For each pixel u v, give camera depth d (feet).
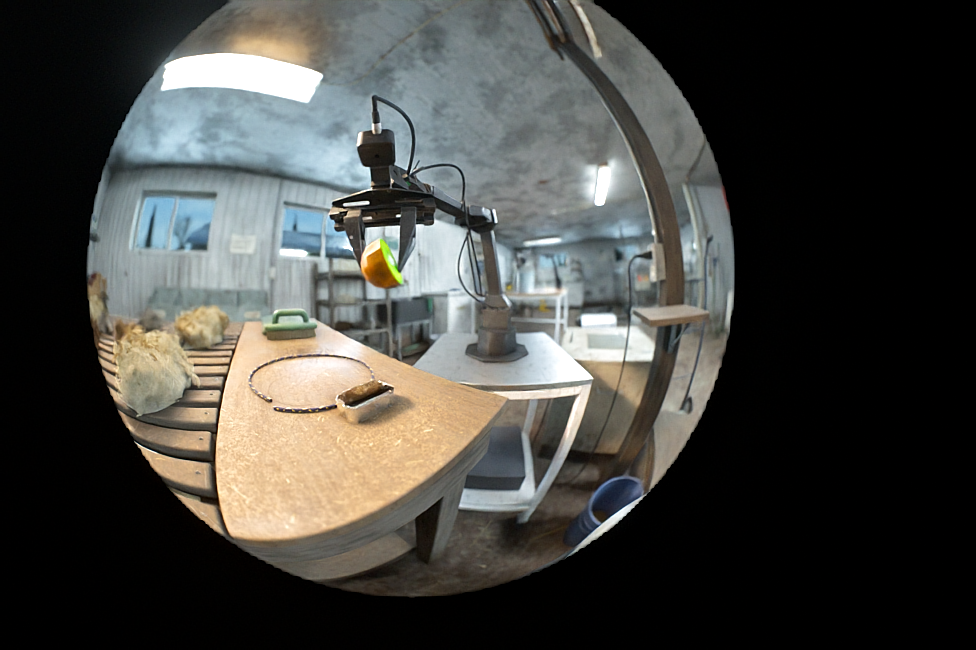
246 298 5.201
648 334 4.912
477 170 6.552
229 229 4.880
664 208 0.814
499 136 4.538
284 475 0.280
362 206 0.904
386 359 1.351
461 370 1.530
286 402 0.669
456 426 0.589
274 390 0.744
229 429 0.365
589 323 8.252
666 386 0.589
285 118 3.392
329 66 2.276
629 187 5.035
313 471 0.331
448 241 13.123
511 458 1.497
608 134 2.958
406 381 1.003
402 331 9.914
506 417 3.510
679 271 0.701
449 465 0.416
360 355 1.420
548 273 20.252
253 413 0.517
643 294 7.947
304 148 4.782
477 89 3.009
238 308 4.454
